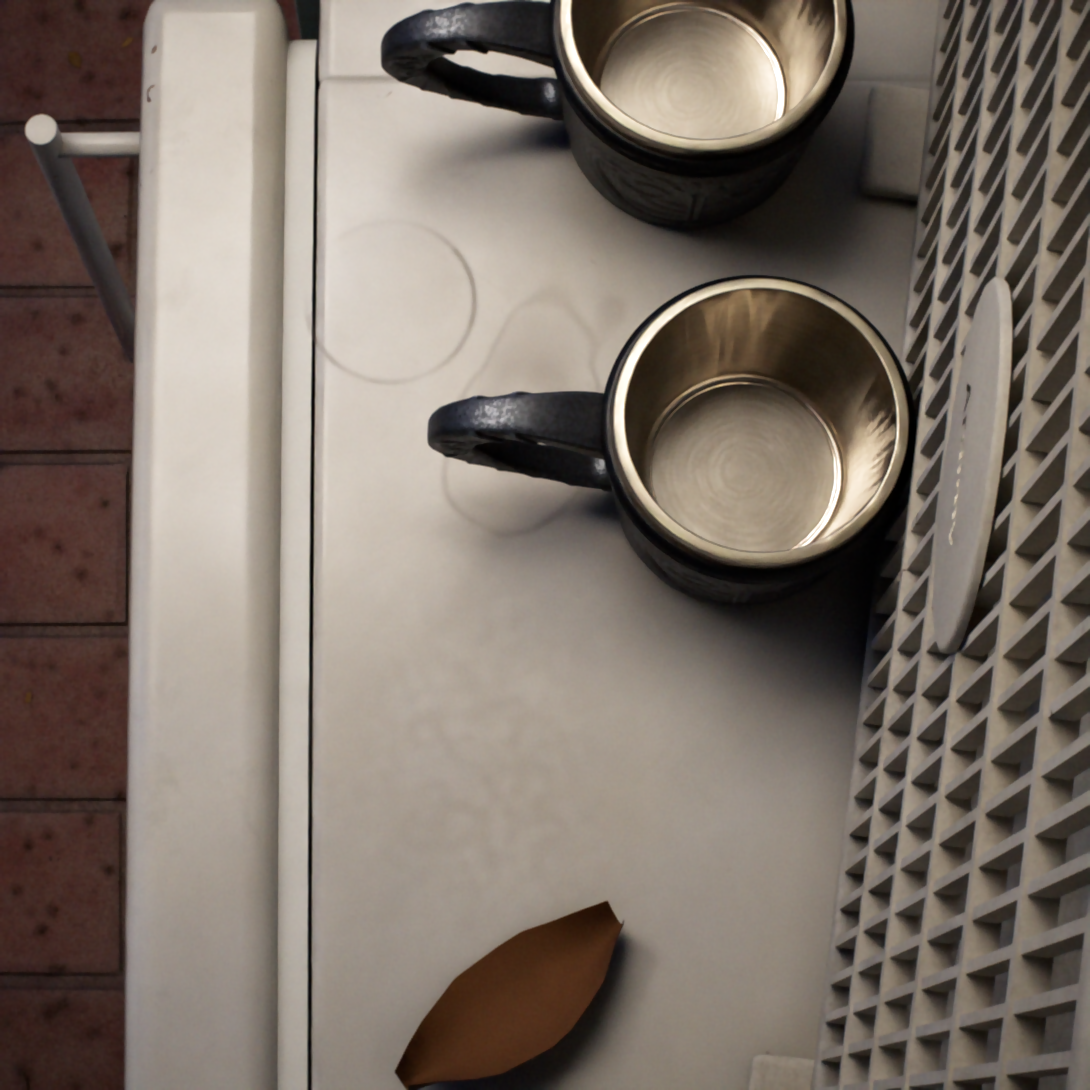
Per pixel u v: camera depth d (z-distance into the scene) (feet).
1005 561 2.487
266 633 3.598
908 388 3.323
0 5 6.592
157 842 3.544
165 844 3.544
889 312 3.651
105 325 6.472
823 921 3.526
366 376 3.629
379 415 3.621
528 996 3.501
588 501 3.607
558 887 3.529
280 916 3.571
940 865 2.681
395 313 3.643
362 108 3.686
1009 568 2.467
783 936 3.522
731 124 3.612
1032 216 2.705
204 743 3.565
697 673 3.573
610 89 3.618
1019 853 2.294
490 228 3.662
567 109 3.479
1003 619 2.460
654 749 3.557
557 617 3.582
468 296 3.647
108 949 6.249
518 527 3.600
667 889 3.530
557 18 3.390
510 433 3.292
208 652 3.583
